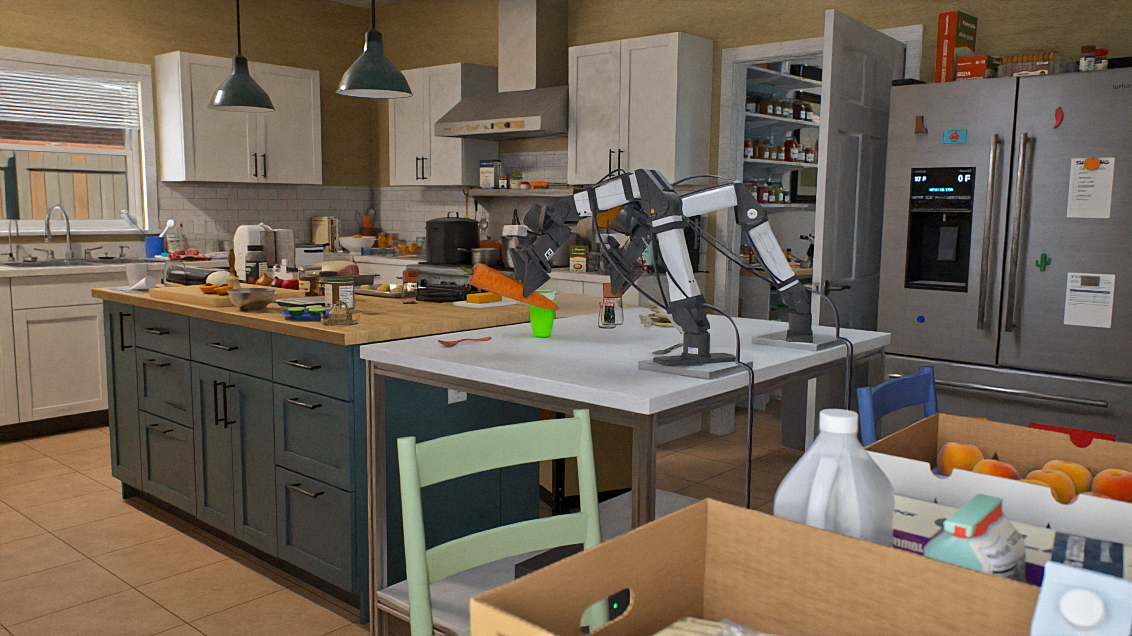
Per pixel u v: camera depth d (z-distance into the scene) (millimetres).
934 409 1926
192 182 5944
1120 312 3036
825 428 1048
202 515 3321
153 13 5669
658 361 2080
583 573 859
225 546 3367
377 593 2460
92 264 5067
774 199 5938
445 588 2481
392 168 6297
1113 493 1347
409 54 6577
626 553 909
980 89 3266
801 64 5971
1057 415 3190
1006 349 3282
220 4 5984
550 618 829
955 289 3381
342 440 2677
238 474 3115
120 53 5544
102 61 5457
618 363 2176
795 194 6598
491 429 1400
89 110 5454
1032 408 3242
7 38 5092
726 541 1005
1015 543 968
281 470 2923
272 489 2971
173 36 5773
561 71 5546
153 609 2850
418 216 6668
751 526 982
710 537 1019
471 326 2936
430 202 6564
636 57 4838
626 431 3726
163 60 5619
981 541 932
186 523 3601
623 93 4907
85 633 2692
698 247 4979
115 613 2822
